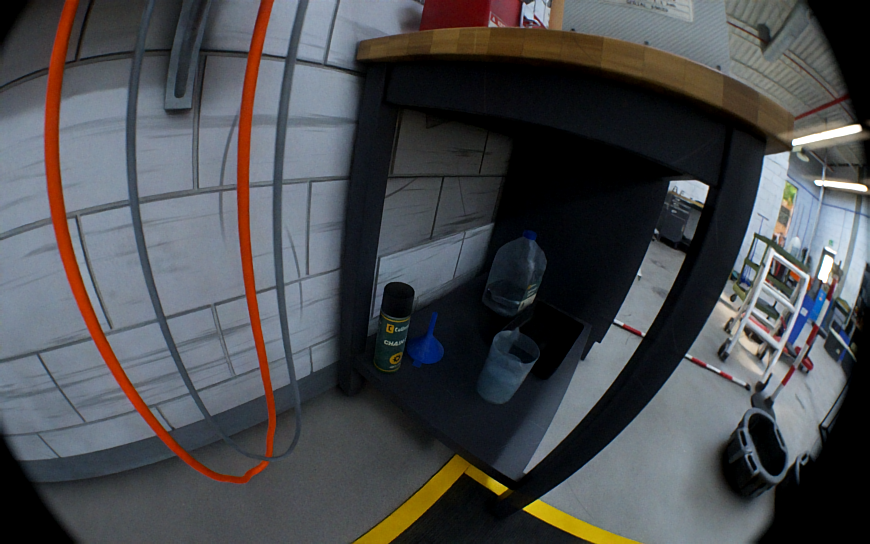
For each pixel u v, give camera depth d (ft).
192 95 0.826
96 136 0.586
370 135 1.511
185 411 1.278
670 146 0.640
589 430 0.918
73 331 0.616
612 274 2.809
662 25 0.531
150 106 0.751
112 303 0.823
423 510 1.418
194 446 1.354
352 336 2.029
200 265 1.204
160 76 0.728
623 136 0.749
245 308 1.501
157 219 0.955
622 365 3.126
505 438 1.587
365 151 1.560
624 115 0.728
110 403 0.795
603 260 2.868
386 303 1.828
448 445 1.599
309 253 1.746
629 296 5.252
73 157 0.515
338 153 1.629
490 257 3.918
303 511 1.240
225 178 1.171
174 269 1.089
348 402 2.298
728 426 1.576
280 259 0.771
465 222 3.157
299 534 1.055
